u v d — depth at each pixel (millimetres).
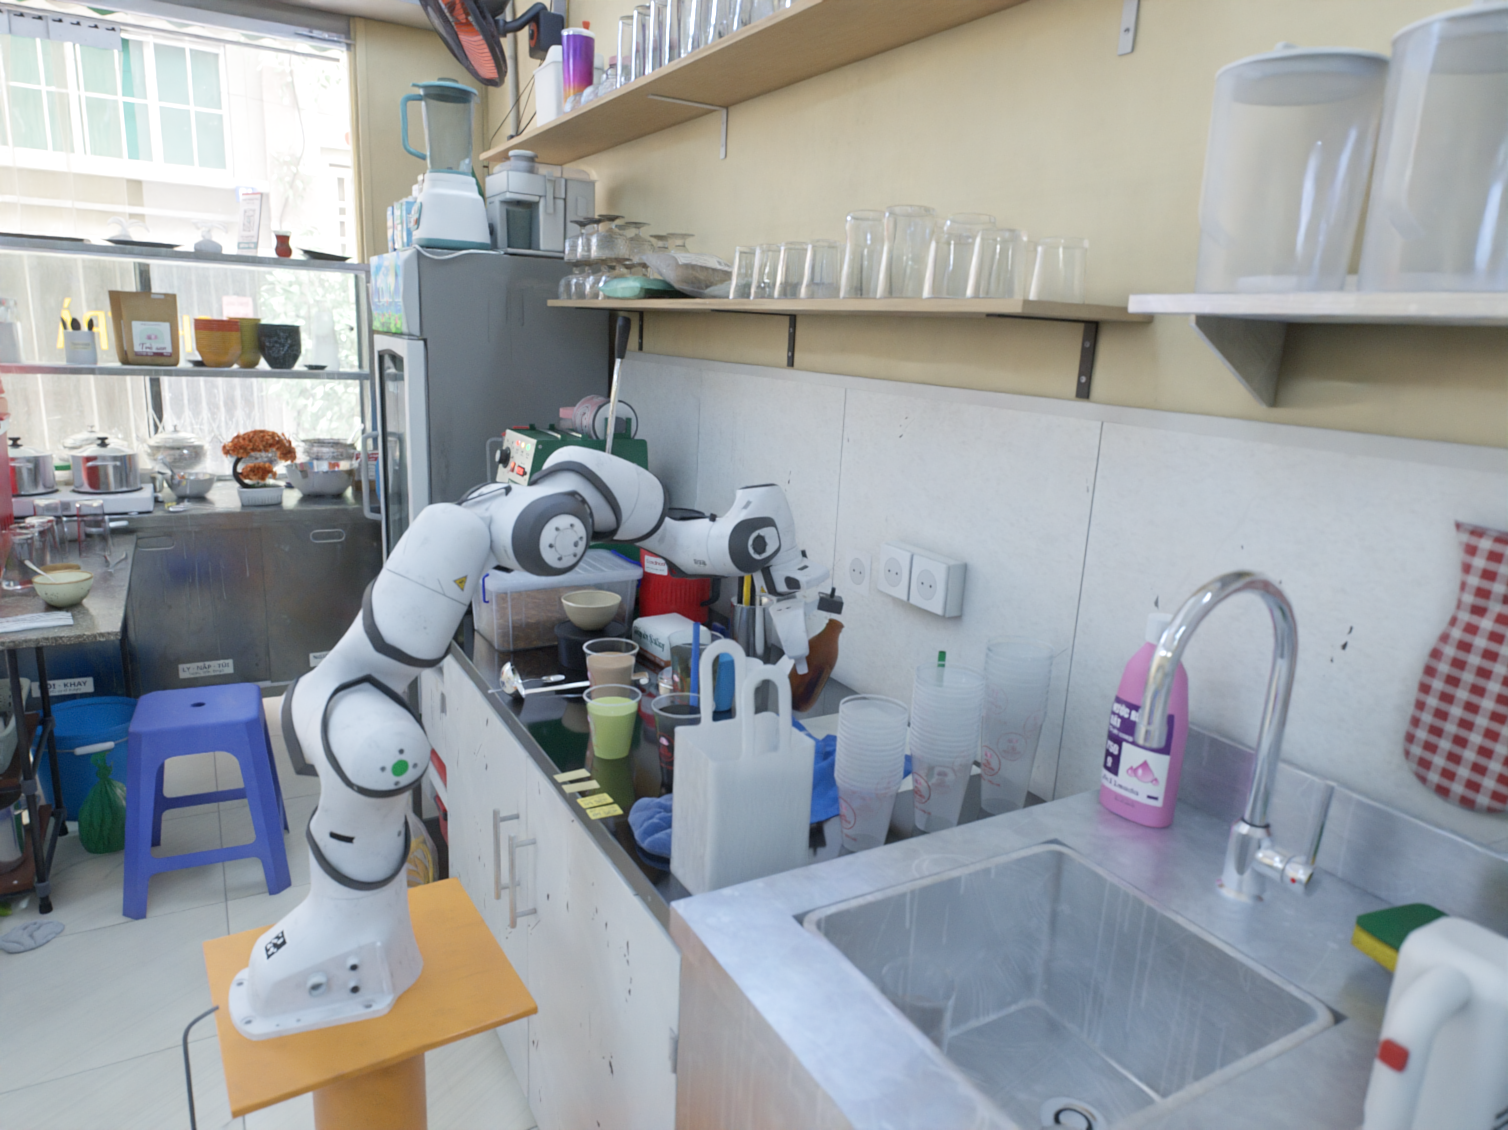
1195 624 874
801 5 1492
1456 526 945
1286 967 916
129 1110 1761
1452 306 795
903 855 1079
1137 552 1297
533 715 1693
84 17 3226
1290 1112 740
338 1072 1100
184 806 2613
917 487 1681
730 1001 868
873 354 1780
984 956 1100
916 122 1631
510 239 2692
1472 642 935
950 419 1595
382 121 3603
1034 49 1400
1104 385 1338
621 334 2206
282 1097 1068
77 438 3194
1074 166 1354
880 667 1813
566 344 2725
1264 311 932
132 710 2890
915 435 1675
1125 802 1185
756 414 2138
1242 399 1165
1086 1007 1097
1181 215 1217
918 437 1669
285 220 7149
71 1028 1951
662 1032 1185
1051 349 1415
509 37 3391
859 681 1875
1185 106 1201
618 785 1452
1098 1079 1041
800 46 1680
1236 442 1163
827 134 1852
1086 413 1353
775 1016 815
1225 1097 752
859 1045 787
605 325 2768
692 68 1859
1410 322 945
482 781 1897
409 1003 1216
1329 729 1092
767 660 2020
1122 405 1315
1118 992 1056
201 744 2311
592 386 2790
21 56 6365
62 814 2623
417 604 1165
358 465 3412
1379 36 1005
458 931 1363
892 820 1389
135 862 2289
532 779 1594
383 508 3031
